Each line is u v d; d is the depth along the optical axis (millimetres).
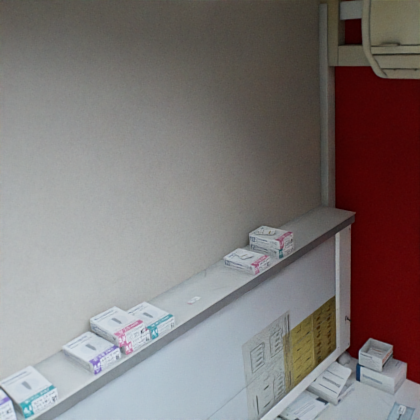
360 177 1736
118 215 1178
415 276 1713
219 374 1375
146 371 1172
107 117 1109
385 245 1753
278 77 1514
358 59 1563
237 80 1387
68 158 1058
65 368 1065
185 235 1350
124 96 1131
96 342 1095
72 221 1093
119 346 1070
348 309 1839
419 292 1722
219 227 1443
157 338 1138
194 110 1292
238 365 1432
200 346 1296
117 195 1166
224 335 1360
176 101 1243
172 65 1214
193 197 1346
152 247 1273
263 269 1394
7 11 916
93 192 1118
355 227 1811
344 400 1788
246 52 1393
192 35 1242
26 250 1027
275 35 1469
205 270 1418
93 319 1131
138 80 1150
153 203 1249
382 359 1785
